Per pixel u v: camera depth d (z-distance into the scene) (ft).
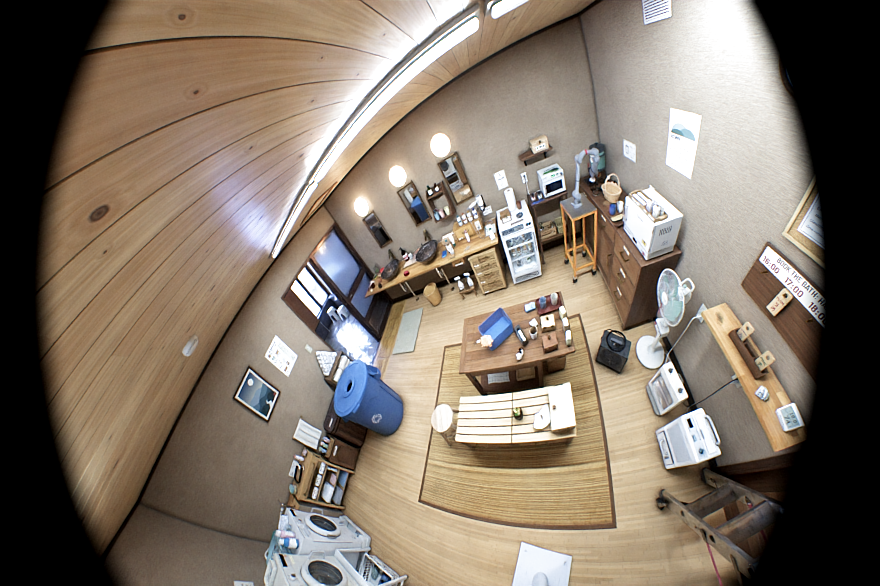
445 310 10.930
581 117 4.865
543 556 2.656
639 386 3.428
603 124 4.377
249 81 0.535
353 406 6.329
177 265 0.785
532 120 5.669
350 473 7.539
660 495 1.734
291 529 3.584
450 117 6.462
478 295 10.108
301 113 1.256
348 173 8.801
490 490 4.599
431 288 11.835
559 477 3.707
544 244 8.858
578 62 3.757
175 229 0.611
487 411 5.102
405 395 8.946
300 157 2.067
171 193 0.462
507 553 3.166
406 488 5.965
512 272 8.468
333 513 5.781
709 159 1.153
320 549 3.506
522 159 6.269
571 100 4.657
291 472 5.656
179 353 1.470
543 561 2.577
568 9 2.325
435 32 1.565
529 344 4.573
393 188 9.014
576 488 3.249
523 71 4.665
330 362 8.643
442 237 10.073
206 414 3.535
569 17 2.976
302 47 0.654
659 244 2.606
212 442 3.437
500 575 2.855
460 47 2.554
